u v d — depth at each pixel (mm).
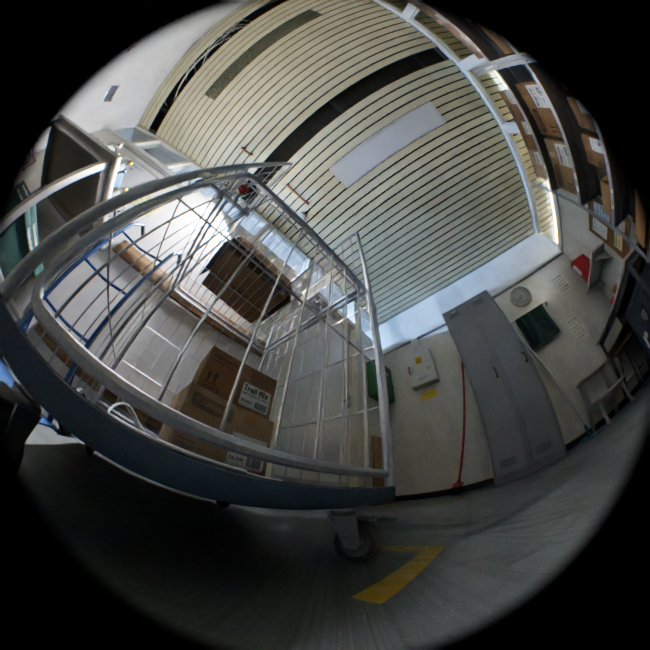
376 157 1621
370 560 214
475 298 1774
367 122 1334
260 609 53
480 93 656
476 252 2227
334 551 275
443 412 1826
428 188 1776
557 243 1297
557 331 1118
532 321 1403
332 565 199
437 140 1332
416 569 143
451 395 1865
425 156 1508
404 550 242
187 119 1150
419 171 1653
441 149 1399
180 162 1416
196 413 489
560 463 409
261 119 1326
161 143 1274
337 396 1865
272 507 160
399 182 1791
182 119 1130
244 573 127
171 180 235
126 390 116
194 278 1160
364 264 990
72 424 59
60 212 328
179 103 935
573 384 826
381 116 1259
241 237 843
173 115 1043
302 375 1658
